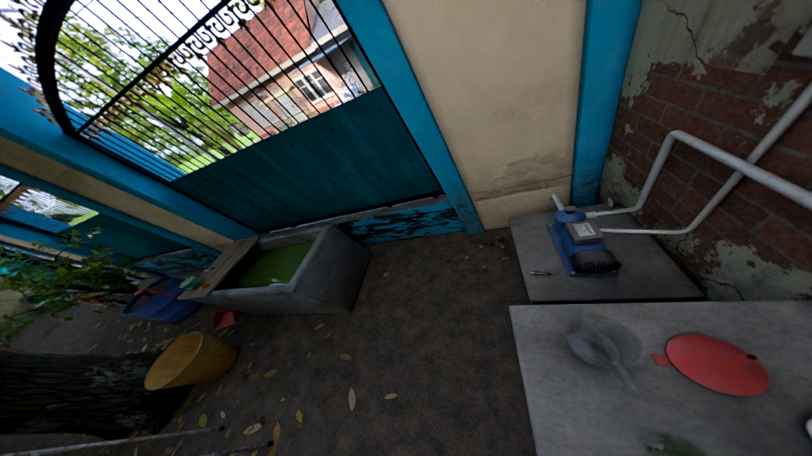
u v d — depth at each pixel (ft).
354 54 26.242
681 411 1.317
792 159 1.369
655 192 2.662
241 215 6.839
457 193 4.565
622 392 1.458
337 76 28.398
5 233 8.613
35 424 4.145
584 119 3.091
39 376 4.255
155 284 8.583
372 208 5.964
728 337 1.462
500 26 2.449
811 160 1.289
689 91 1.902
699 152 1.964
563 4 2.267
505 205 4.958
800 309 1.434
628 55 2.466
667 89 2.111
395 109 3.636
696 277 2.391
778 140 1.410
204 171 5.305
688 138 1.879
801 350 1.317
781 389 1.246
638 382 1.464
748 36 1.417
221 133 36.764
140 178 5.531
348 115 3.806
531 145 3.648
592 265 2.658
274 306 5.478
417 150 4.296
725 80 1.611
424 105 3.110
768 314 1.470
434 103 3.208
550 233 3.518
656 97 2.264
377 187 5.264
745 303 1.548
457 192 4.540
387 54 2.640
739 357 1.161
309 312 5.771
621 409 1.407
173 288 7.882
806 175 1.327
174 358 5.560
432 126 3.364
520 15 2.362
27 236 8.988
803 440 1.116
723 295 2.120
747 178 1.644
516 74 2.820
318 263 4.926
